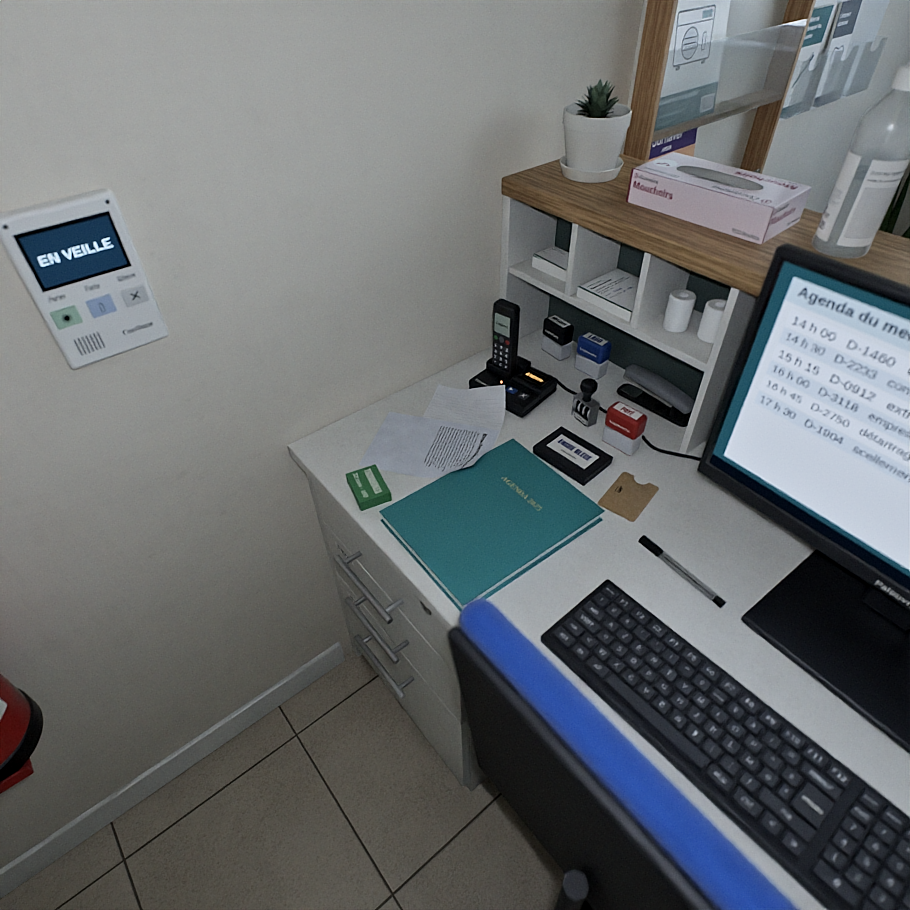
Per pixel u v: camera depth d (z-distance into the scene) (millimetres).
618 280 1065
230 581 1159
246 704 1401
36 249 660
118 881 1222
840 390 635
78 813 1235
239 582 1176
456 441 1059
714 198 848
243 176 781
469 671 547
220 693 1323
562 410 1116
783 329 657
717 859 400
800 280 620
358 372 1084
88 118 649
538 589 833
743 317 867
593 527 911
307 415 1062
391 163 906
